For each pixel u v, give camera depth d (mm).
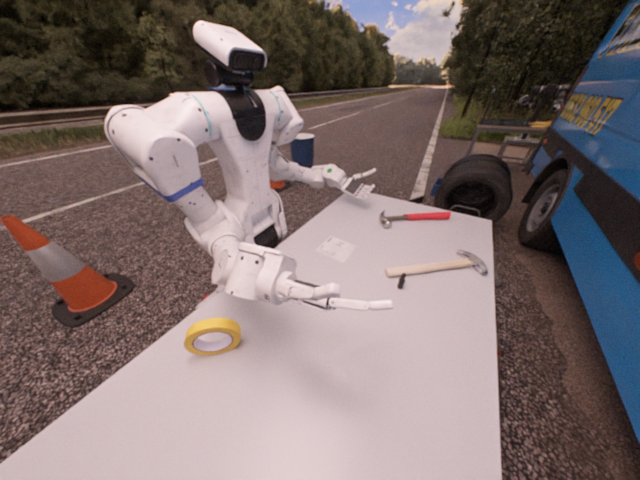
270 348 486
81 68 13470
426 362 452
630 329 692
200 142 458
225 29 439
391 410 387
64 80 12990
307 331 518
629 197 884
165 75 16234
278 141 746
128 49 16088
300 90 37568
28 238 1196
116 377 446
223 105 462
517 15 4865
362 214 983
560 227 1315
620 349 697
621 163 1023
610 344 735
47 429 379
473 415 378
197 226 594
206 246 562
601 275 883
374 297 595
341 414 384
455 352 467
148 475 330
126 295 1582
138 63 19466
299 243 813
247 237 685
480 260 670
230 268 402
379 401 399
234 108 479
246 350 484
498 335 1234
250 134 533
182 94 413
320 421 377
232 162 558
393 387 416
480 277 644
